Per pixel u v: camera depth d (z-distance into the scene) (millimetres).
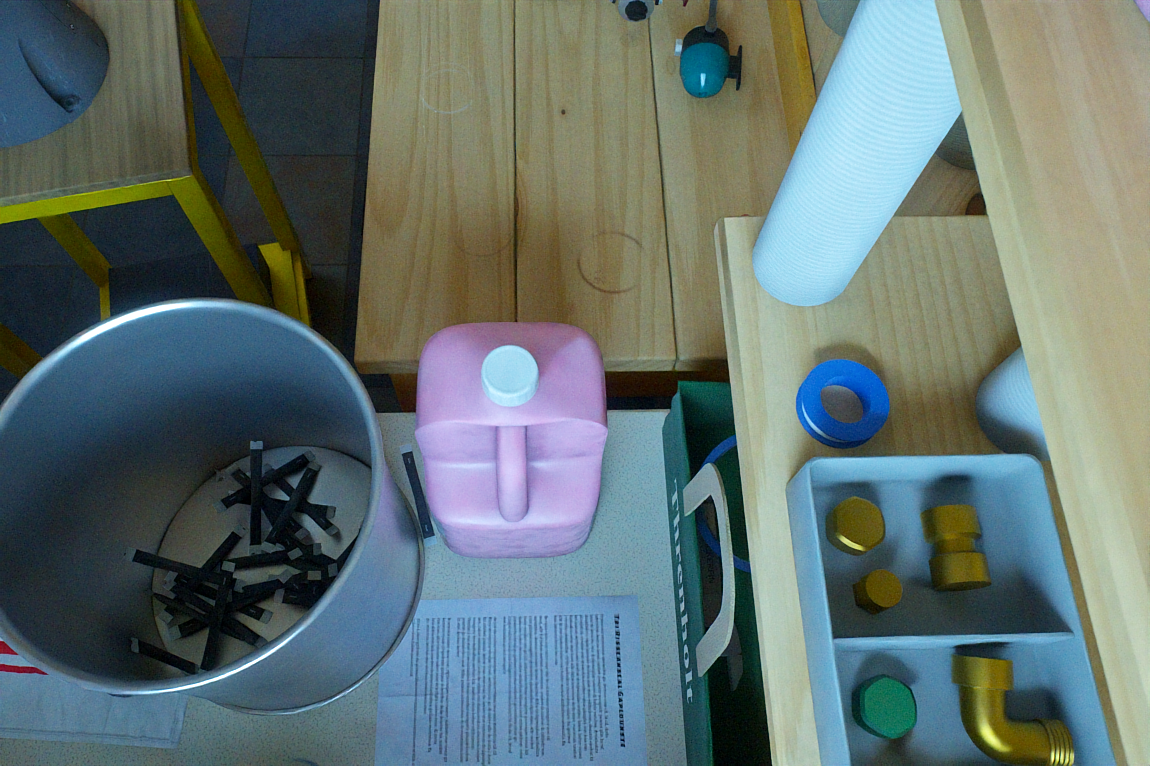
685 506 819
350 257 2073
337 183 2153
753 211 1090
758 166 1117
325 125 2219
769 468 528
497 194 1085
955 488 523
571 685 863
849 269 534
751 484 525
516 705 854
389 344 1000
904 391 551
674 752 844
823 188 468
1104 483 204
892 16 368
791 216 506
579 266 1050
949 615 493
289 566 892
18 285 2012
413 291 1028
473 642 876
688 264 1056
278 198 1761
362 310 1016
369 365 999
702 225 1079
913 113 402
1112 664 199
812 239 506
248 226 2096
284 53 2305
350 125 2222
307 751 832
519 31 1189
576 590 900
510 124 1128
